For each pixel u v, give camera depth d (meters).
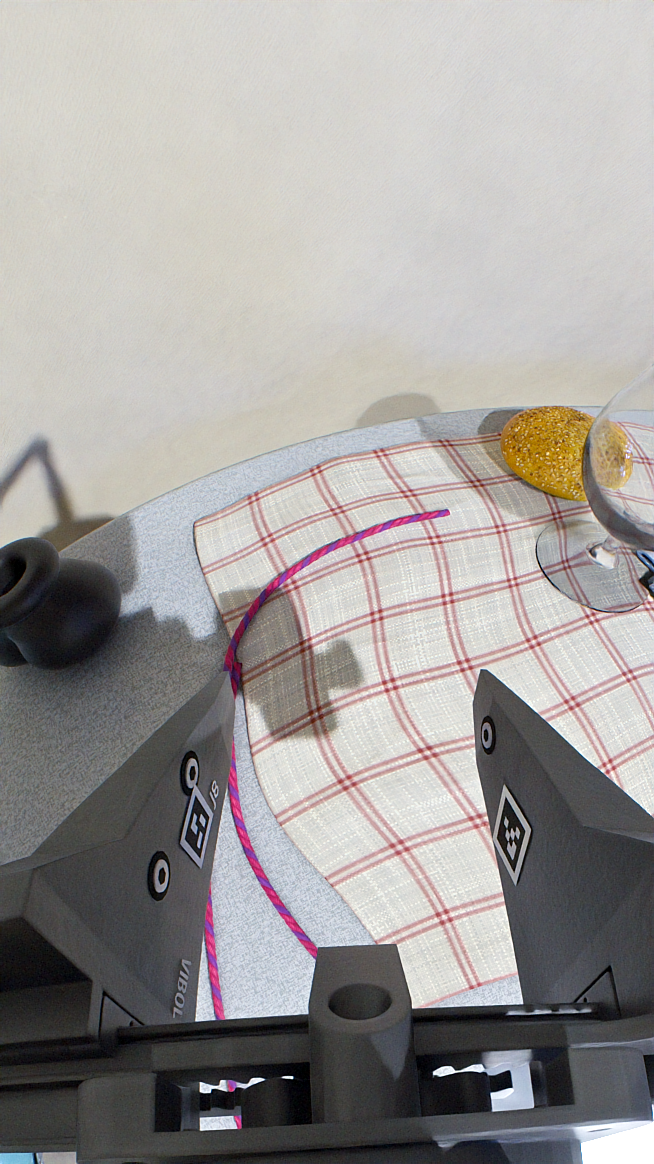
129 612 0.161
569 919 0.083
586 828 0.070
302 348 0.098
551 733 0.083
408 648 0.192
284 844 0.213
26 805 0.181
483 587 0.184
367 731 0.202
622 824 0.073
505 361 0.133
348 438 0.141
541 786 0.079
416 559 0.175
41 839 0.189
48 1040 0.055
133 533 0.143
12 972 0.051
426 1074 0.071
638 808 0.076
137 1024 0.072
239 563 0.162
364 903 0.224
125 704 0.178
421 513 0.166
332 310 0.078
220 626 0.174
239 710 0.190
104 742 0.181
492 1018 0.075
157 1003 0.080
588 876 0.073
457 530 0.172
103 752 0.183
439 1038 0.059
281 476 0.146
